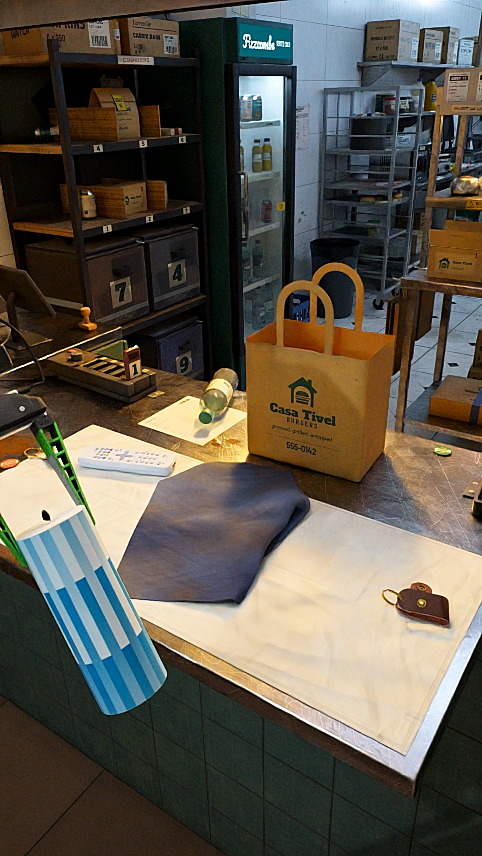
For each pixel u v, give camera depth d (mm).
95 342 2012
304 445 1247
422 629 840
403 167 5085
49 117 2907
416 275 2673
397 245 5656
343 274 4872
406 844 1107
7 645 1751
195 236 3322
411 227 5378
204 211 3294
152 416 1496
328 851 1253
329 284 4912
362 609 875
